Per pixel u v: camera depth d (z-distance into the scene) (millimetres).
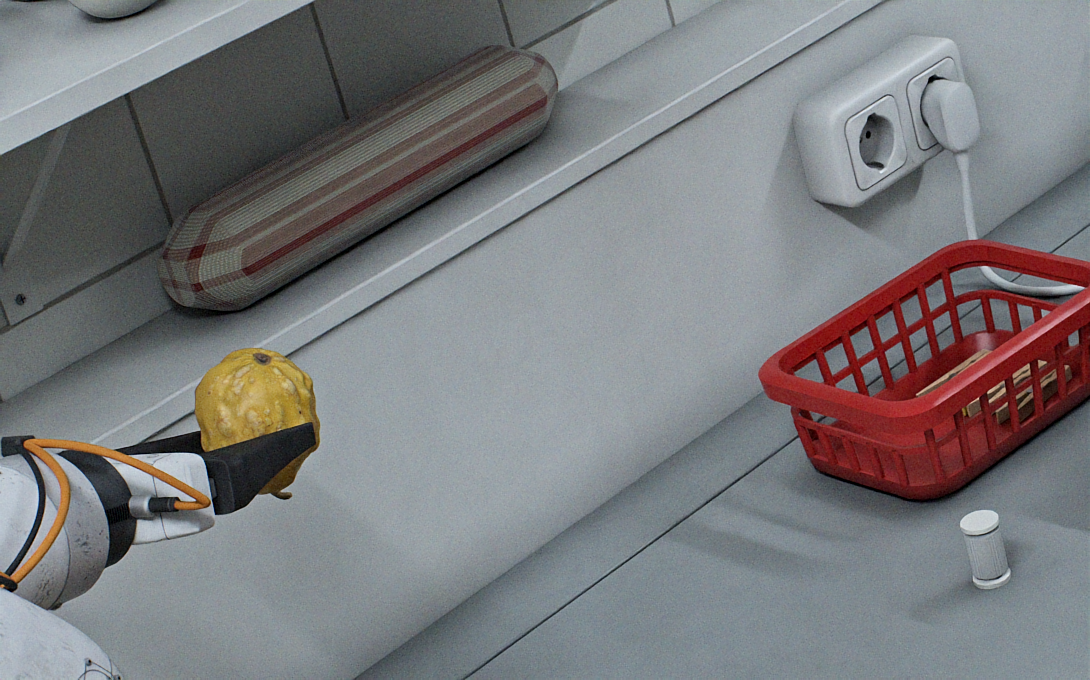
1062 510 1902
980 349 2117
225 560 1797
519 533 1981
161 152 1852
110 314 1838
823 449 2021
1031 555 1858
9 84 1547
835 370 2154
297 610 1845
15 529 1343
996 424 2019
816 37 2134
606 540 1986
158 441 1541
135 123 1834
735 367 2123
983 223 2319
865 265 2217
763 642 1826
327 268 1878
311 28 1928
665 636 1856
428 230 1903
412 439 1899
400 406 1887
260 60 1900
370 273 1856
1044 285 2215
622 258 2022
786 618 1847
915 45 2200
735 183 2098
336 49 1946
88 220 1817
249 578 1813
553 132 2022
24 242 1785
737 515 1982
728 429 2101
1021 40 2326
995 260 2092
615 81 2092
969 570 1856
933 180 2266
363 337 1857
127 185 1836
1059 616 1786
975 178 2304
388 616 1903
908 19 2218
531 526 1989
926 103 2178
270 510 1819
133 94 1830
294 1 1626
